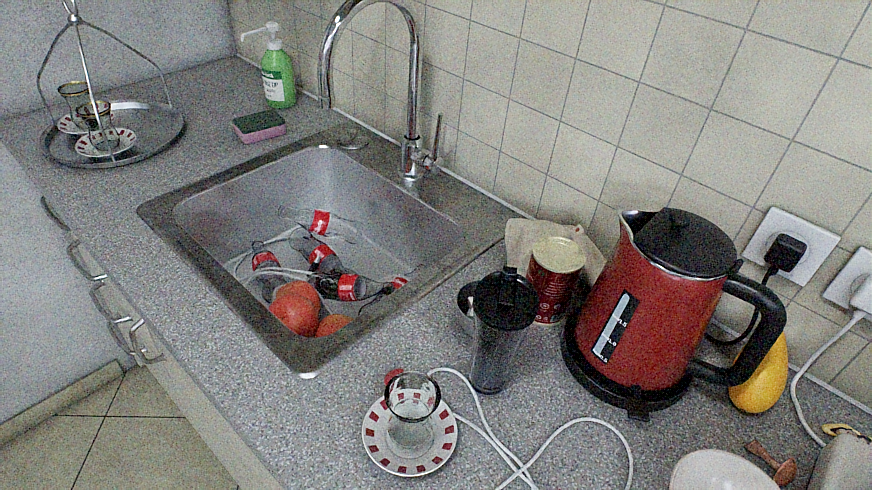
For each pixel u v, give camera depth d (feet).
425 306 2.488
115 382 5.301
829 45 1.734
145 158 3.246
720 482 1.829
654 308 1.859
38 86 3.214
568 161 2.706
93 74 3.809
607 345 2.057
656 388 2.084
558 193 2.849
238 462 3.468
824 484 1.730
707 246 1.822
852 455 1.794
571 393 2.177
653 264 1.794
